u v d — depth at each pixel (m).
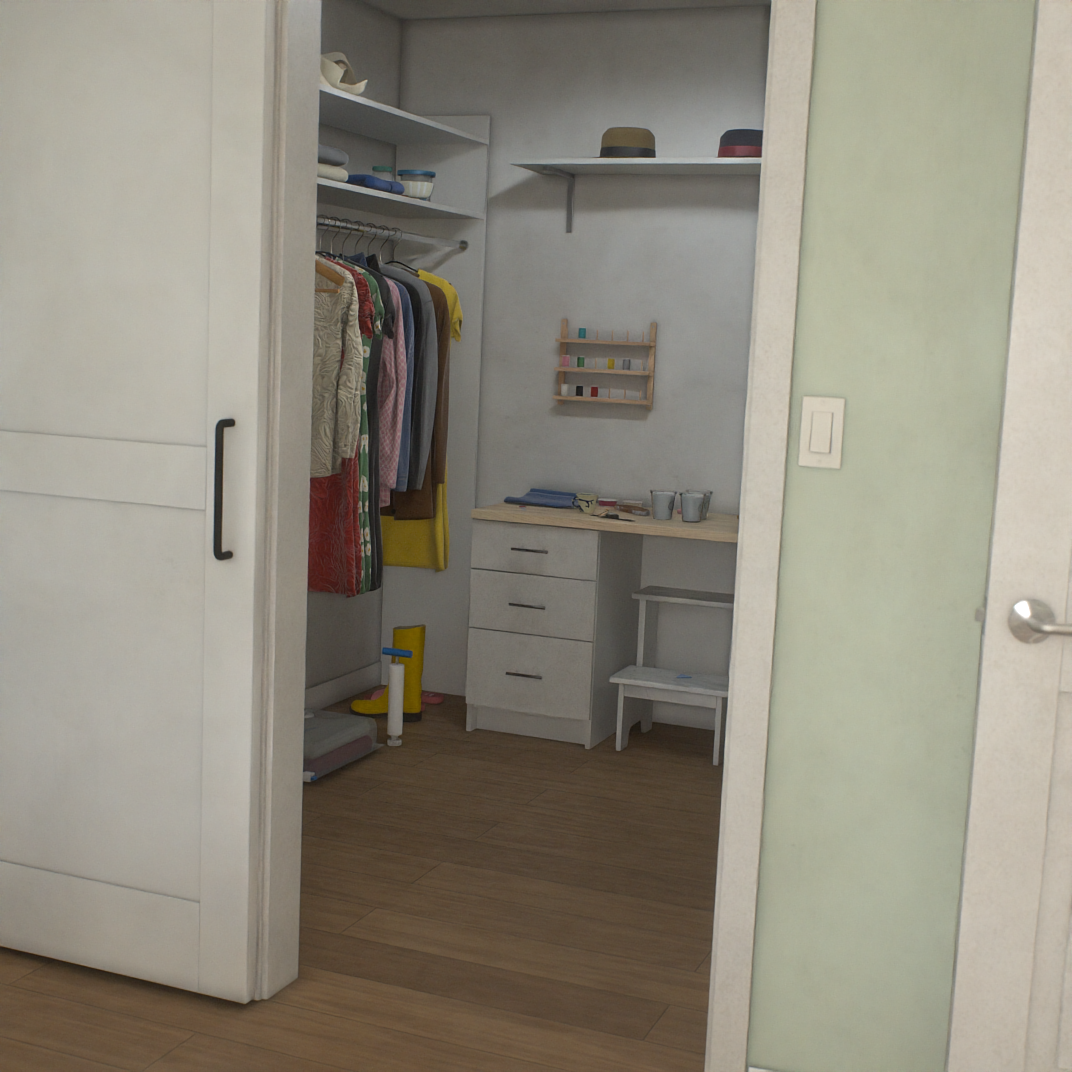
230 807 2.945
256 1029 2.909
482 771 4.692
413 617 5.700
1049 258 2.128
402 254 5.555
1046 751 2.213
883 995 2.560
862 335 2.455
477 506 5.575
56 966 3.151
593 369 5.281
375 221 5.387
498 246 5.434
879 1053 2.573
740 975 2.640
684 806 4.428
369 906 3.554
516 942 3.381
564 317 5.368
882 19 2.390
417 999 3.071
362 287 4.356
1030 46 2.313
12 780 3.152
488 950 3.331
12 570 3.092
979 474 2.409
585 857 3.955
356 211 5.255
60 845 3.122
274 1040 2.868
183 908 3.014
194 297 2.858
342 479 4.467
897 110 2.396
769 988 2.635
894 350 2.438
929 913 2.515
